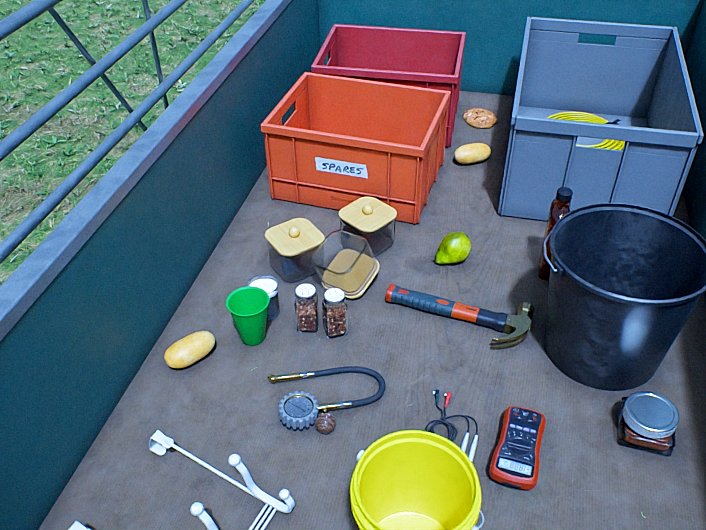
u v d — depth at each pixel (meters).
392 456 1.047
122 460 1.231
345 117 1.935
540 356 1.405
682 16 1.990
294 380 1.364
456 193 1.841
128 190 1.247
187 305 1.527
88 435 1.243
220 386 1.354
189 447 1.250
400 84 1.918
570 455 1.230
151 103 2.140
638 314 1.176
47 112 1.674
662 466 1.212
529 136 1.606
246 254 1.658
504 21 2.112
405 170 1.647
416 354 1.412
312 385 1.354
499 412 1.301
